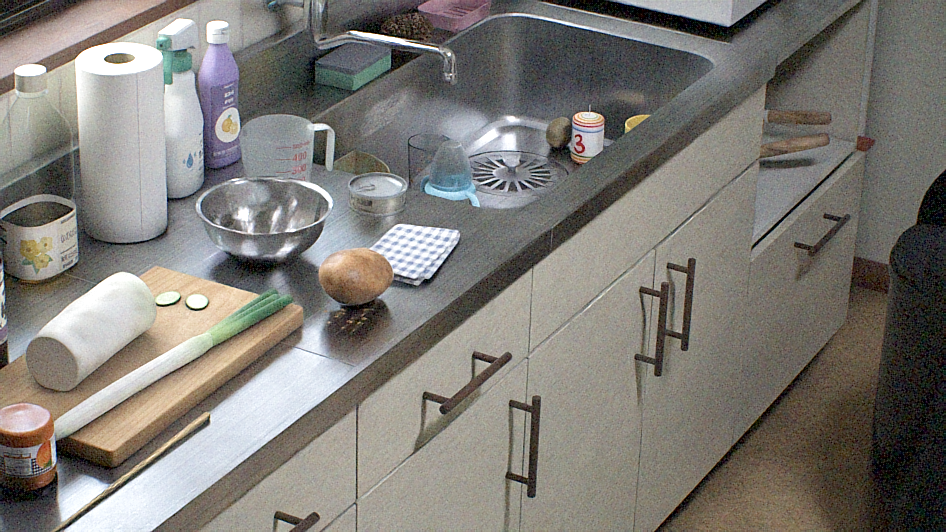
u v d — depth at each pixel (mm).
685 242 3278
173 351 2391
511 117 3591
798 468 3828
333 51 3254
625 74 3477
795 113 3898
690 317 3249
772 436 3925
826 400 4048
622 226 3044
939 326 3167
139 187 2698
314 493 2446
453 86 3448
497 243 2759
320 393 2400
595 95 3517
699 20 3488
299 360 2471
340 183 2909
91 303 2381
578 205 2863
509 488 2924
